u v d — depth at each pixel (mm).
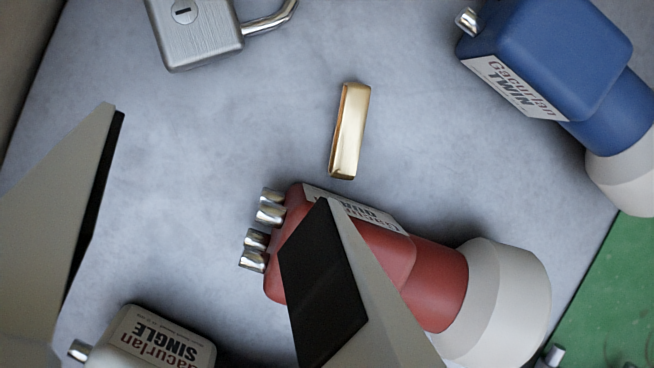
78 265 57
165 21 189
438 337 204
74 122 213
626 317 258
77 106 212
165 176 222
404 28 218
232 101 218
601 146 197
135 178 221
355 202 220
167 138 219
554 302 253
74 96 211
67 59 207
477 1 218
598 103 177
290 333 242
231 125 220
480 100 227
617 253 249
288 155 225
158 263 229
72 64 208
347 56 218
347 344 77
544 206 241
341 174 214
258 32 205
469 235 240
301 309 89
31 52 205
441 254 199
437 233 239
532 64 172
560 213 243
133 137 217
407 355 68
